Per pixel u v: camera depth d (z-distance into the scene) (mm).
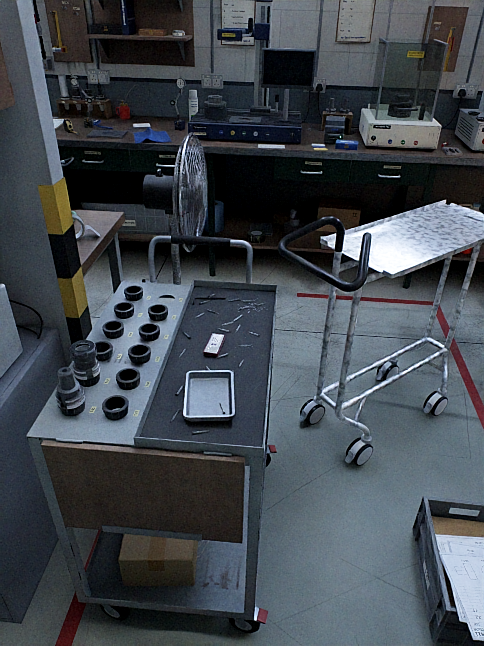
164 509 1188
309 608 1639
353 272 3617
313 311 3163
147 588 1543
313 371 2663
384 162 2950
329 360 2746
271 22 3016
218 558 1630
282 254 1705
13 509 1481
